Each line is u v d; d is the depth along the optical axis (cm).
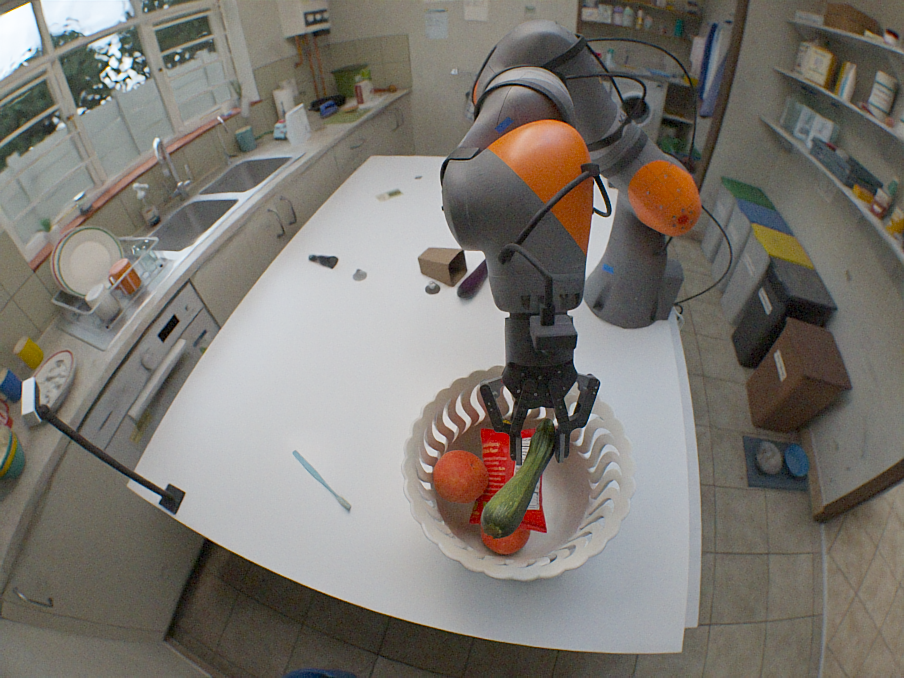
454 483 50.9
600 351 90.2
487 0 163.1
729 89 155.6
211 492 69.5
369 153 196.7
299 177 143.9
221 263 113.6
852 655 60.3
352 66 206.7
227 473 72.7
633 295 88.7
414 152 259.9
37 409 33.9
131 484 69.1
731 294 186.5
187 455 75.2
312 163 149.7
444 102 225.4
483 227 35.2
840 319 119.2
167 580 95.2
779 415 132.0
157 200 125.7
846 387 101.8
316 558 61.5
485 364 89.5
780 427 138.1
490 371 58.0
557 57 48.3
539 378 39.5
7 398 63.1
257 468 73.7
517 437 41.0
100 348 77.0
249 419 81.8
